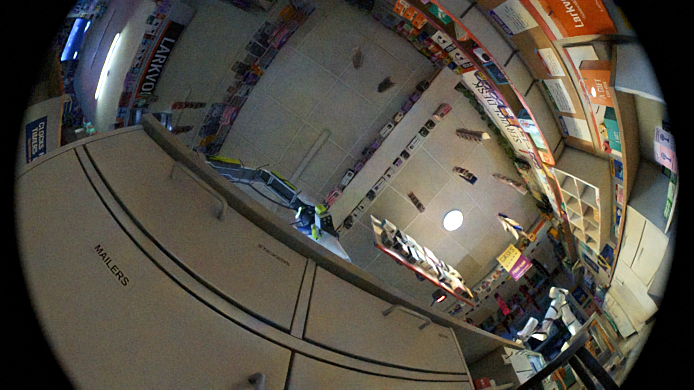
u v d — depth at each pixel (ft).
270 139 7.357
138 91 5.099
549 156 3.957
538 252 9.557
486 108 6.259
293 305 0.872
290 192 2.633
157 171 0.827
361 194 7.305
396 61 6.272
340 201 7.408
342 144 7.436
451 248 9.126
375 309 1.224
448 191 8.055
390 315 1.259
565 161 3.358
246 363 0.503
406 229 8.712
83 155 0.400
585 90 1.603
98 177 0.462
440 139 7.289
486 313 11.528
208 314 0.559
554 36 1.435
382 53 6.175
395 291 1.436
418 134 7.248
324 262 1.269
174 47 5.521
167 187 0.823
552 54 1.843
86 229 0.312
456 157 7.524
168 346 0.353
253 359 0.533
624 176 0.942
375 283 1.362
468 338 1.735
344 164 7.711
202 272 0.674
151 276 0.480
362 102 6.871
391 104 6.874
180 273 0.594
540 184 6.575
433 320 1.532
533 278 10.053
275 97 6.782
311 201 2.534
